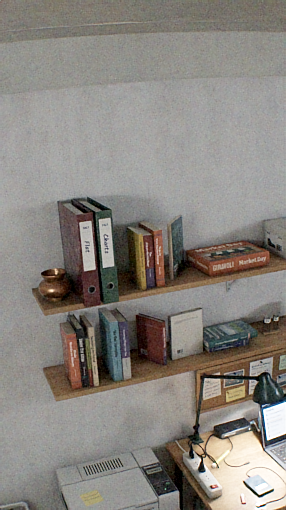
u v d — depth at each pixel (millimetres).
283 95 2145
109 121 1995
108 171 2051
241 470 2225
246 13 1332
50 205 2032
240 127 2138
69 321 2065
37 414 2278
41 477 2381
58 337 2199
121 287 2024
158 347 2132
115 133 2014
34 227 2041
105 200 2082
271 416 2329
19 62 1732
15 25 1269
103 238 1814
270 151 2204
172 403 2445
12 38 1537
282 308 2455
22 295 2107
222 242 2269
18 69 1763
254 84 2098
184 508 2671
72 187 2033
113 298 1888
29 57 1721
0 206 1984
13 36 1491
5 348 2153
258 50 1934
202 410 2484
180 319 2130
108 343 2056
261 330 2329
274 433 2333
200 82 2039
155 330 2117
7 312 2111
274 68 2061
